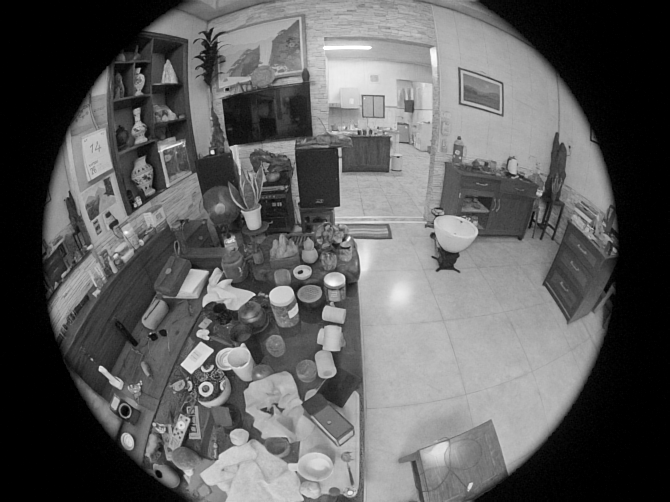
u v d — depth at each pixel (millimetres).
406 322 1513
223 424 490
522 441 561
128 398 601
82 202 713
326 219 2555
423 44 1580
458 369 1141
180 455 327
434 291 1743
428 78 5044
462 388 1025
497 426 736
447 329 1415
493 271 1872
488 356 1163
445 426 851
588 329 954
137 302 1053
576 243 1099
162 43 957
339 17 1450
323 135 1930
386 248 2302
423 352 1292
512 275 1787
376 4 1300
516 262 1946
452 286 1769
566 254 1245
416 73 5009
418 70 4942
